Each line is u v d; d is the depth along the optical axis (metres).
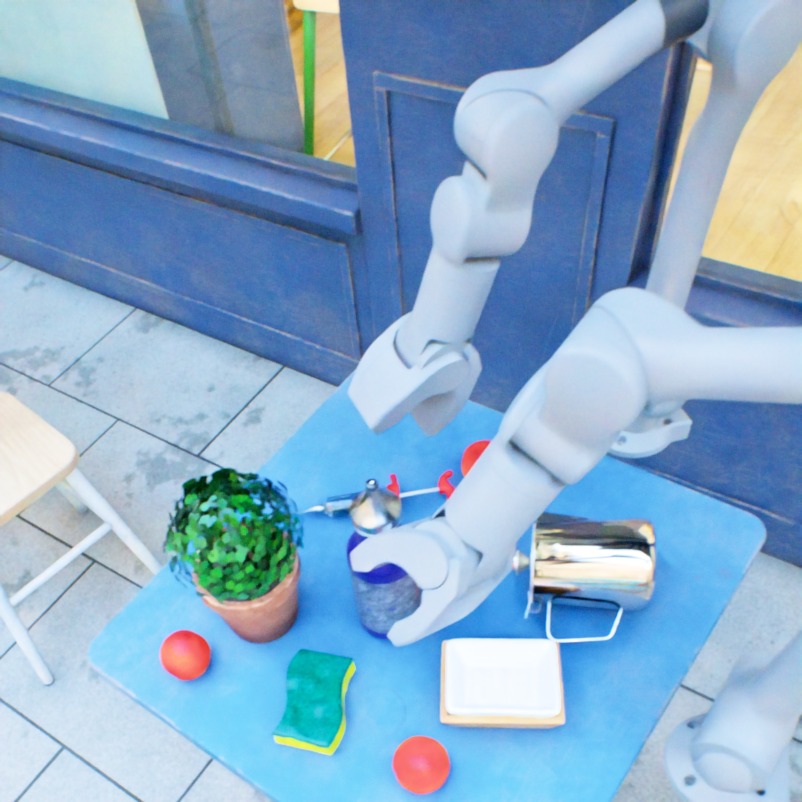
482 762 0.842
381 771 0.851
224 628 0.973
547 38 1.252
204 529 0.788
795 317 1.382
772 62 0.678
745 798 0.767
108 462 2.217
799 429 1.524
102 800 1.682
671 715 1.626
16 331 2.591
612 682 0.872
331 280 1.965
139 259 2.372
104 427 2.295
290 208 1.803
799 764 1.541
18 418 1.677
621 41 0.641
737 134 0.739
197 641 0.915
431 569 0.663
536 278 1.592
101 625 1.924
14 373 2.478
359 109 1.541
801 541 1.719
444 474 1.026
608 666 0.883
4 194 2.539
